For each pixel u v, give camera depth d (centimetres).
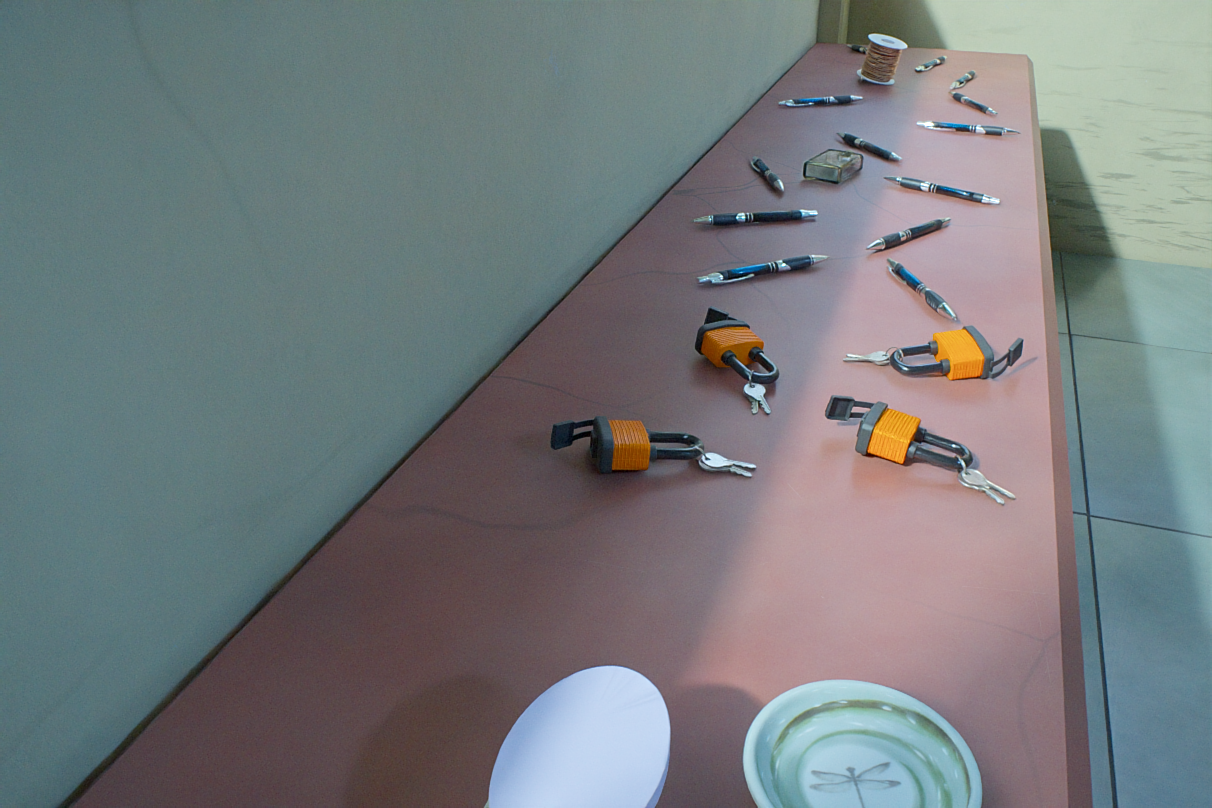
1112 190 208.6
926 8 204.7
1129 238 211.9
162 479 45.8
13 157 35.7
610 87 93.9
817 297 87.1
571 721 38.3
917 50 189.4
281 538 55.5
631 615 51.7
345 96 54.5
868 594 52.8
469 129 68.8
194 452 47.6
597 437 62.9
